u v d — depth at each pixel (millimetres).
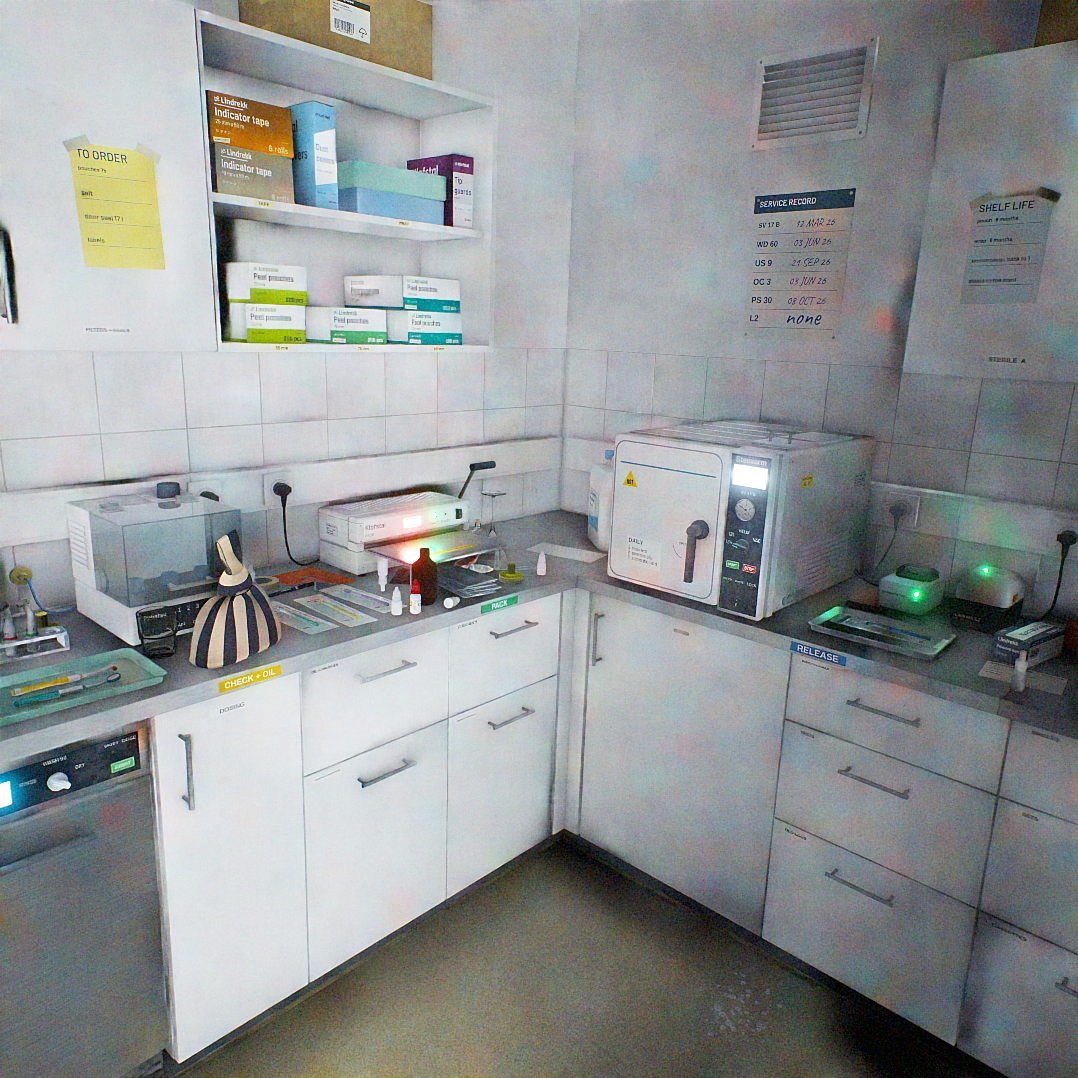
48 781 1451
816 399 2466
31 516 1858
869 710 1840
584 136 2883
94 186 1580
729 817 2179
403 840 2107
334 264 2320
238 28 1734
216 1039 1815
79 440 1943
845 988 2111
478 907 2394
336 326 2040
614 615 2334
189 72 1663
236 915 1790
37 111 1496
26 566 1915
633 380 2892
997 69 1767
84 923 1551
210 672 1655
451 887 2273
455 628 2096
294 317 1955
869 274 2320
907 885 1885
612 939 2291
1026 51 1730
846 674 1902
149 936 1650
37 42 1479
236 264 1885
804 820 2033
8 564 1888
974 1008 1829
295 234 2221
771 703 2043
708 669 2151
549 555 2568
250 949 1833
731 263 2590
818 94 2330
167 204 1677
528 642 2311
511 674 2285
